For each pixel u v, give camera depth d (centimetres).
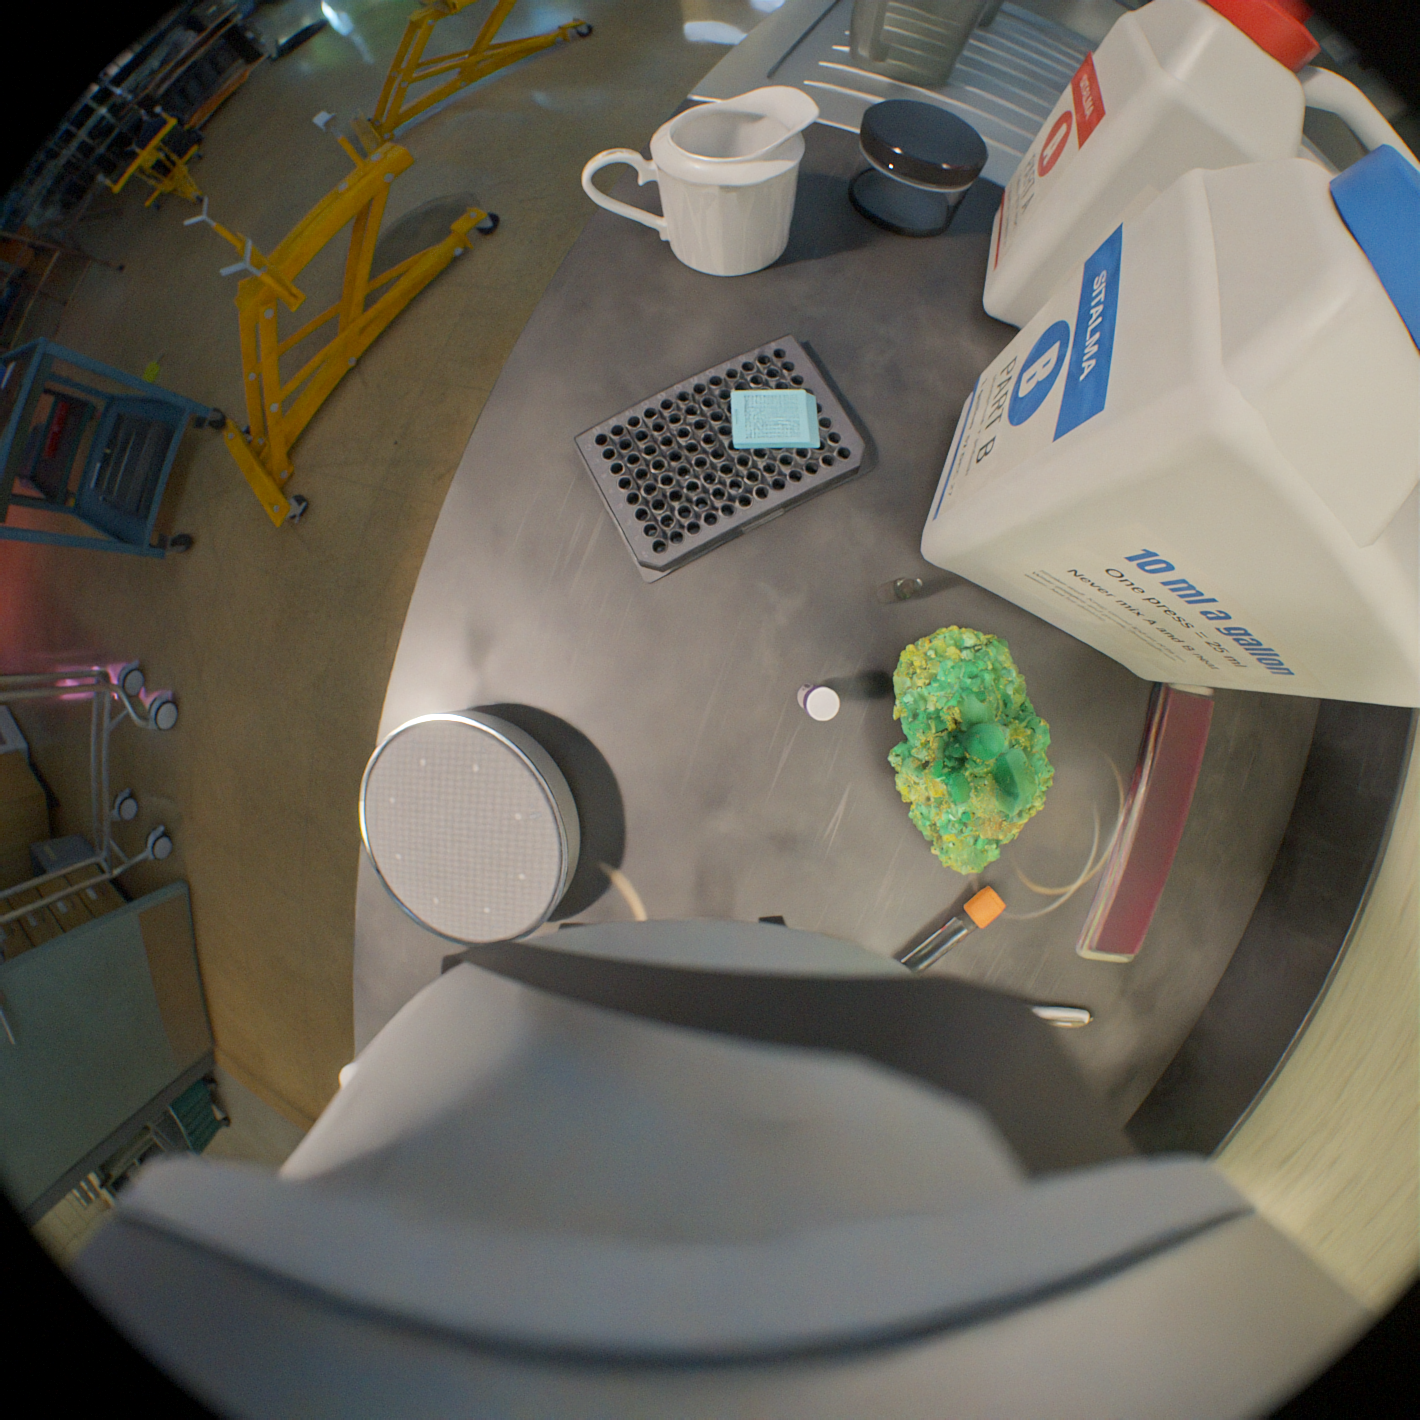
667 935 5.1
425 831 23.7
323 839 118.7
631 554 26.0
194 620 113.3
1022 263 19.4
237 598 113.3
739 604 26.5
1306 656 11.7
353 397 109.8
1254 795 27.8
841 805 27.3
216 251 100.1
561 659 26.6
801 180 24.4
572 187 105.8
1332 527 6.7
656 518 25.9
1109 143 9.9
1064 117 12.2
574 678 26.7
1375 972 15.5
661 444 24.9
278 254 61.2
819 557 26.4
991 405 18.9
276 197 99.3
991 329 25.4
